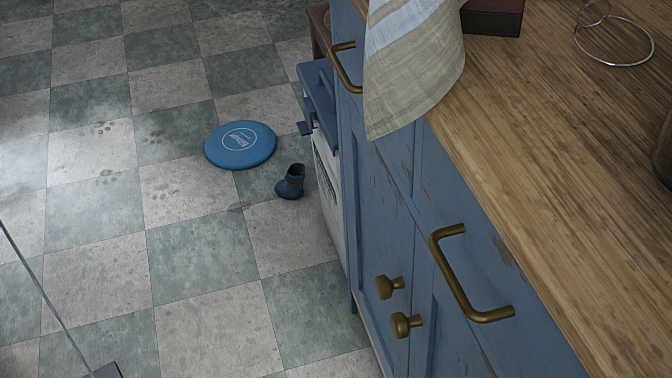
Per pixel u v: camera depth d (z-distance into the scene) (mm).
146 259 1471
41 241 1529
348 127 938
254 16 2211
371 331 1154
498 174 450
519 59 546
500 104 505
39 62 2081
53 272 1460
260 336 1309
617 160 453
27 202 1625
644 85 511
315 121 1165
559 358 442
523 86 520
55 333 1343
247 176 1647
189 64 2025
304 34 2111
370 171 904
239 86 1926
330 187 1261
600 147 464
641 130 474
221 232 1516
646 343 352
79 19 2263
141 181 1656
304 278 1407
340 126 993
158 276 1434
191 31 2164
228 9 2255
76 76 2013
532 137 476
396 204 777
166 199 1605
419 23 467
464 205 549
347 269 1247
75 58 2086
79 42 2154
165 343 1311
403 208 749
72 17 2276
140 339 1321
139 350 1303
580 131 477
